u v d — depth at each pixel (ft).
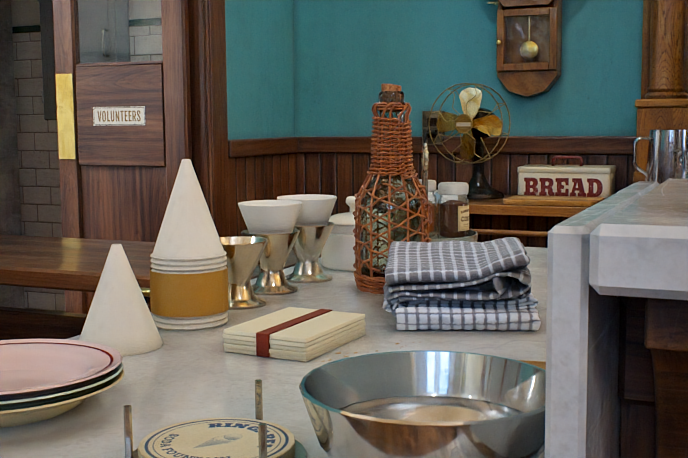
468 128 10.021
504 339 2.916
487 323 3.004
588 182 9.860
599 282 1.308
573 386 1.357
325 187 11.749
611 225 1.306
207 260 3.077
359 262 3.738
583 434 1.365
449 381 1.971
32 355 2.437
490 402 1.924
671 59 9.506
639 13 10.091
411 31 11.115
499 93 10.777
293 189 11.830
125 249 5.062
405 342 2.889
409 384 1.977
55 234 13.513
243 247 3.382
